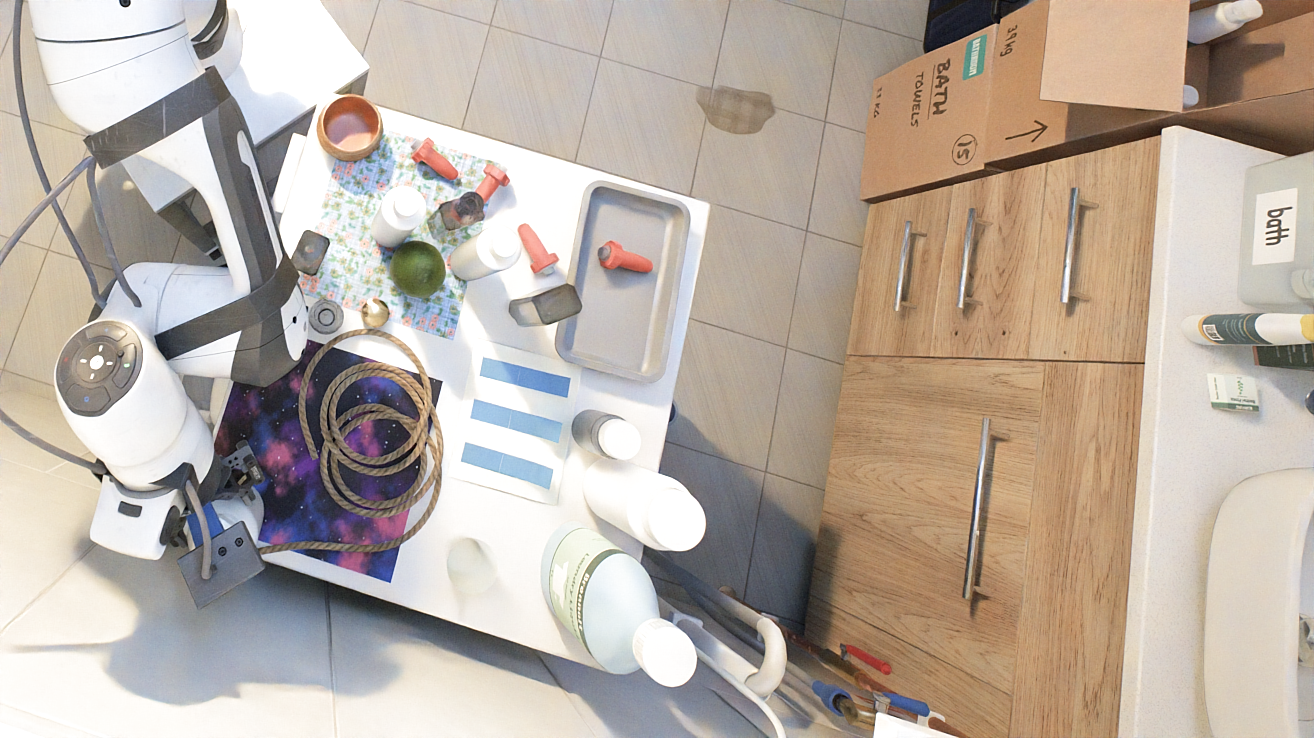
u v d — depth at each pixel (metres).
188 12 0.974
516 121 1.883
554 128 1.881
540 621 0.871
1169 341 1.059
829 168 1.871
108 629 0.688
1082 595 1.071
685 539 0.731
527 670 0.921
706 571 1.677
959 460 1.325
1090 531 1.085
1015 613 1.154
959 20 1.826
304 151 0.981
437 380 0.922
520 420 0.913
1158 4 1.214
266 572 0.984
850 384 1.639
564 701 0.857
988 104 1.534
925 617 1.300
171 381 0.569
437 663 0.853
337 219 0.961
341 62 1.213
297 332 0.604
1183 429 1.035
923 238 1.557
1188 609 0.988
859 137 1.889
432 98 1.892
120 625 0.703
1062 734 1.044
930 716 1.114
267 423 0.908
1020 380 1.257
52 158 1.844
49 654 0.612
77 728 0.527
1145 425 1.048
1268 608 0.892
